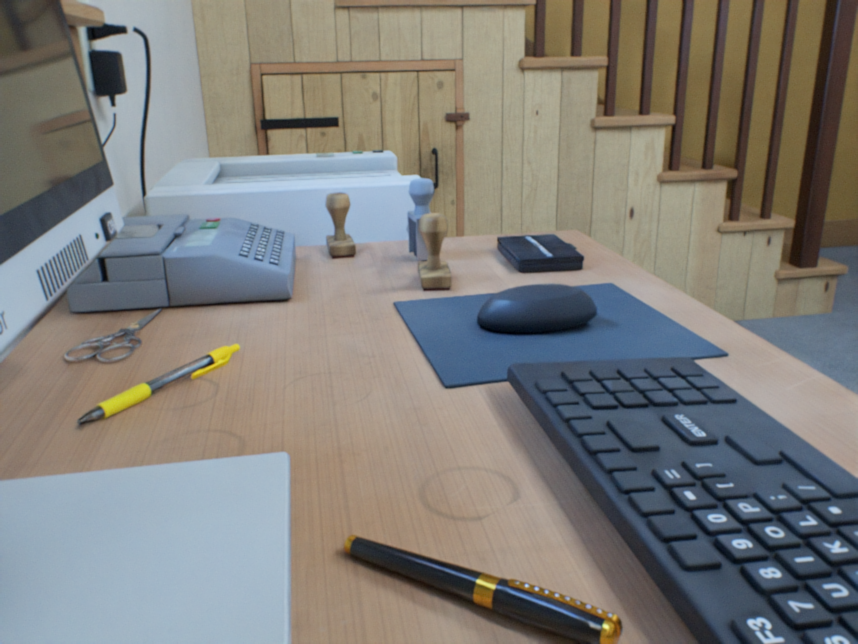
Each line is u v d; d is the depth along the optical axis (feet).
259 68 7.453
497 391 1.709
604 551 1.151
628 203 8.647
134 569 1.064
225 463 1.340
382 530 1.213
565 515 1.243
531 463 1.404
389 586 1.084
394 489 1.328
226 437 1.524
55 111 1.282
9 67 1.112
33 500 1.237
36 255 1.086
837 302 10.023
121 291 2.275
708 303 9.259
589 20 10.945
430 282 2.436
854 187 12.595
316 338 2.056
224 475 1.301
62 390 1.760
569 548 1.160
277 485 1.267
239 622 0.959
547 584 1.082
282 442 1.500
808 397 1.649
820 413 1.575
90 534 1.145
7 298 0.962
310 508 1.277
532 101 8.074
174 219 2.675
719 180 8.754
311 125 7.646
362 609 1.040
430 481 1.351
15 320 0.973
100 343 2.014
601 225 8.677
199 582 1.034
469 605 1.044
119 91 3.354
